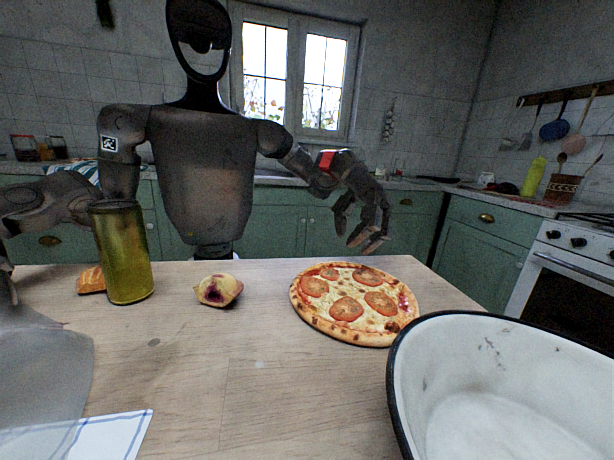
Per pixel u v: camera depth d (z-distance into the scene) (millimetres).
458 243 1594
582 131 1384
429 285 419
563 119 1442
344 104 1974
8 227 304
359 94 1868
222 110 482
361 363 254
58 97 1502
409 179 1933
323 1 1628
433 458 176
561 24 1488
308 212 1532
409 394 179
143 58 1523
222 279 315
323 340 280
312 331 293
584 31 1384
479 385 228
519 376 223
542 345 221
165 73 1573
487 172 1827
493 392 226
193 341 265
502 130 1835
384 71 1858
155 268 405
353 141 1984
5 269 273
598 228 948
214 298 321
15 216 284
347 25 1807
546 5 1567
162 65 1555
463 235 1556
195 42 447
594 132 1335
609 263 852
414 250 1827
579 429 196
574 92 1406
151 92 1591
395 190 1609
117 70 1517
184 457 168
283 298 352
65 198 317
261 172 1784
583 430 195
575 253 963
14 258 1273
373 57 1808
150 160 1725
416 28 1802
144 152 1700
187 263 429
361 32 1825
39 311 291
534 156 1623
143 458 166
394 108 1962
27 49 1401
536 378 218
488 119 1945
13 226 297
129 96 1574
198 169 463
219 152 471
